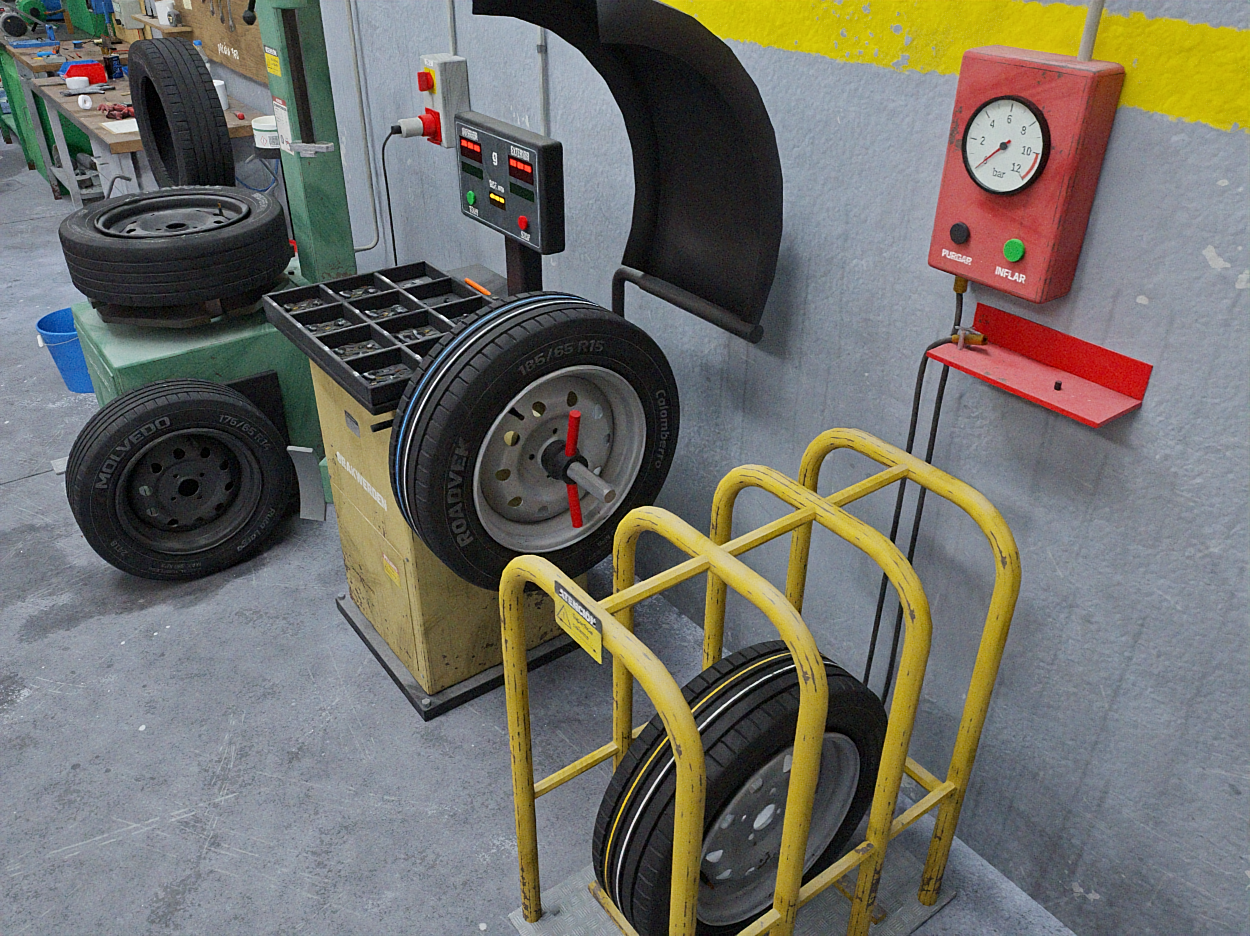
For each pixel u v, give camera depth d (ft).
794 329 6.799
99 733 7.834
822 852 6.394
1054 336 5.218
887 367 6.230
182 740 7.778
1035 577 5.807
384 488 7.274
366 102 11.290
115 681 8.331
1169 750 5.438
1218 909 5.497
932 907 6.529
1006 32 4.934
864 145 5.847
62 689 8.247
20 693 8.204
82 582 9.469
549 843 6.983
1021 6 4.833
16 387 12.955
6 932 6.377
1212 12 4.180
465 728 7.905
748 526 7.912
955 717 6.693
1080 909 6.317
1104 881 6.089
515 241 7.529
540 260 7.655
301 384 9.981
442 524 6.157
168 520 9.152
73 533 10.157
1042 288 4.905
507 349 5.914
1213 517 4.841
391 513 7.321
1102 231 4.851
